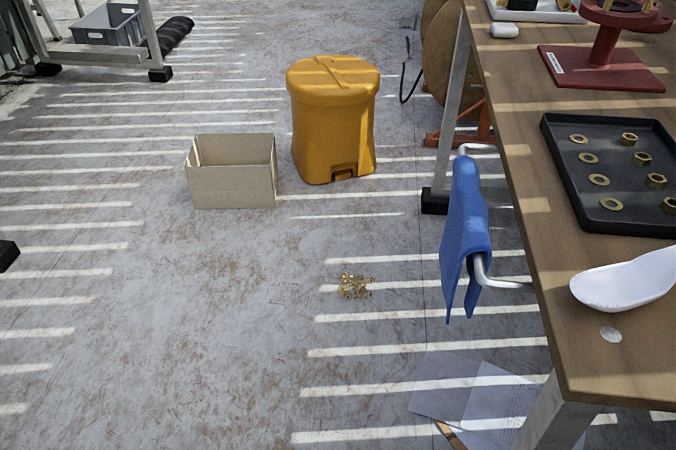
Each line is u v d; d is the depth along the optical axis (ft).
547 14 3.323
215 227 5.723
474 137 7.010
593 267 1.604
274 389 4.148
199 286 5.029
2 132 7.369
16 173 6.559
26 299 4.904
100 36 10.194
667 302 1.491
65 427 3.902
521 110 2.416
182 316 4.737
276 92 8.361
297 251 5.415
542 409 1.706
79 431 3.877
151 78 8.611
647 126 2.245
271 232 5.654
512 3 3.467
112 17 10.482
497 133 2.292
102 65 8.673
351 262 5.285
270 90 8.419
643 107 2.437
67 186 6.337
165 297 4.919
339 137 5.897
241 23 10.945
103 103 8.068
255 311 4.781
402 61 9.343
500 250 5.419
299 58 9.459
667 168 2.011
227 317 4.727
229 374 4.258
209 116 7.731
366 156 6.294
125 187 6.318
